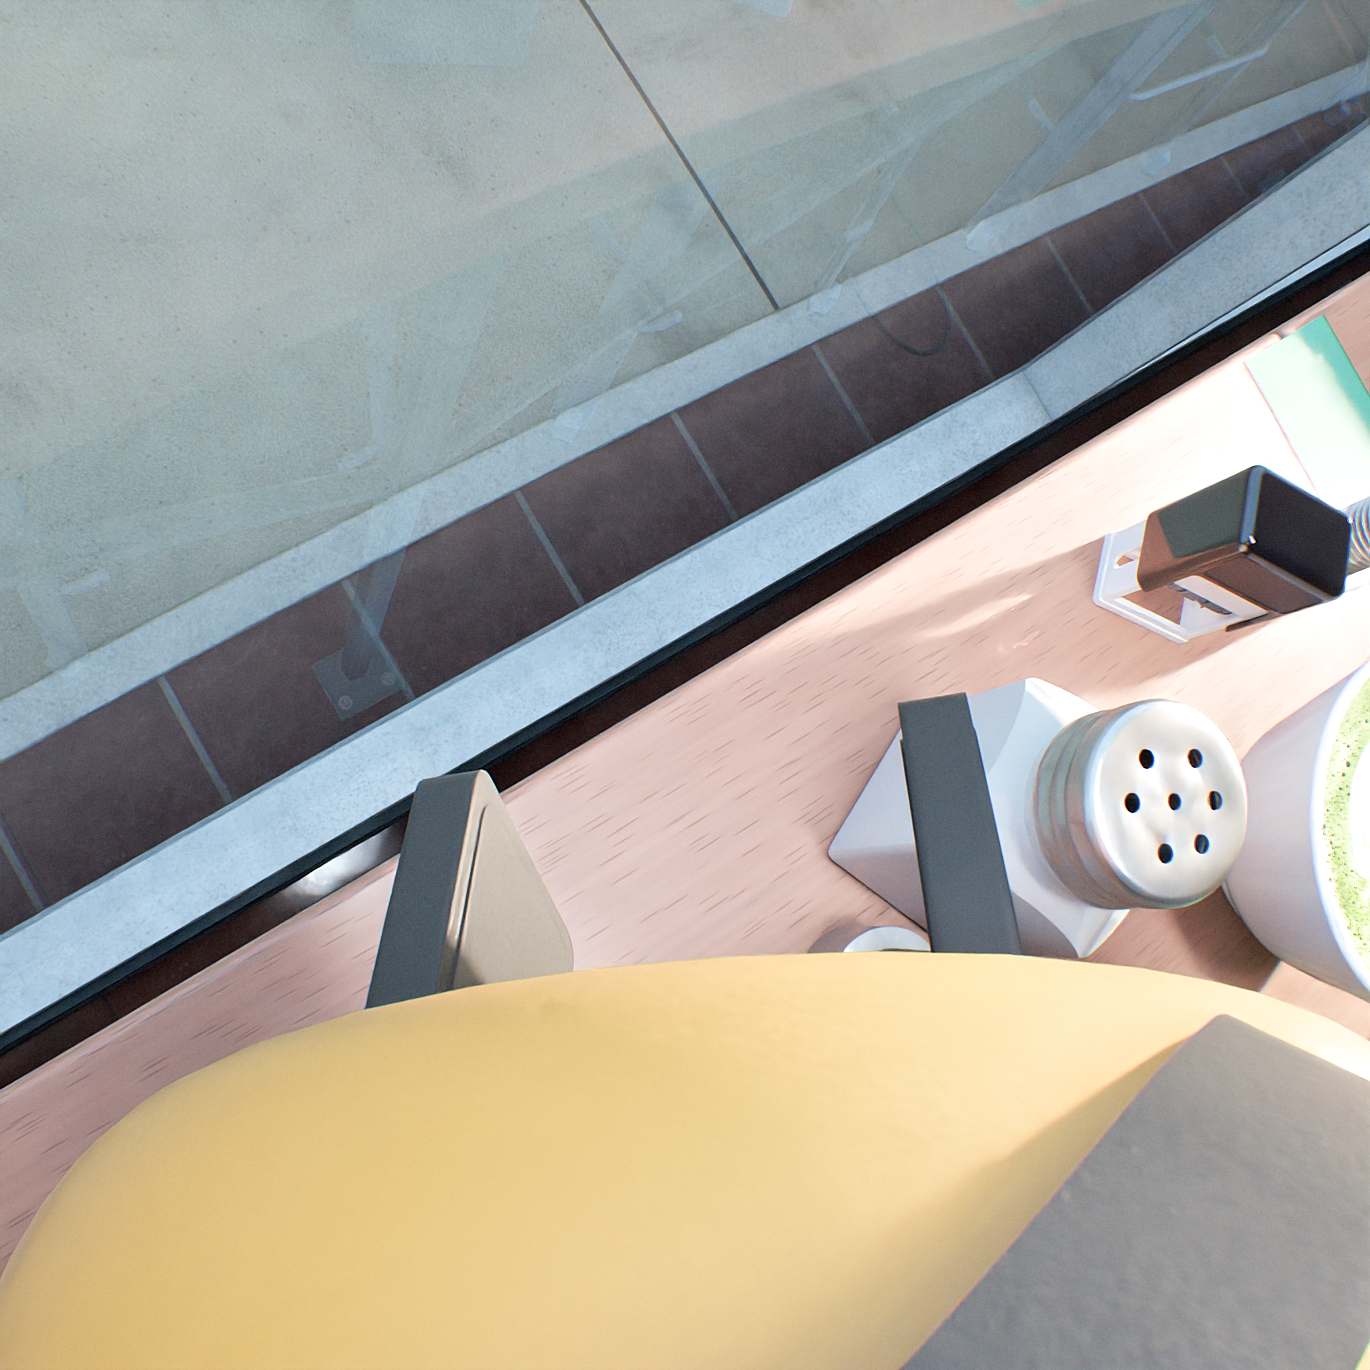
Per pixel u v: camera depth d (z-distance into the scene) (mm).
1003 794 242
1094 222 1579
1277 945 306
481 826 73
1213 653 349
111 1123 243
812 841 301
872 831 282
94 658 1115
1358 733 288
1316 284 1893
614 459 1311
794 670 308
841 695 311
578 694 1192
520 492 1274
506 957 73
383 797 1120
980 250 1505
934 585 324
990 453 1384
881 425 1417
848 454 1397
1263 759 309
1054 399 1399
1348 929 276
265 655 1168
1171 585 320
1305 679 359
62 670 1104
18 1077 1152
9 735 1080
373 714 1189
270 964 259
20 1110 238
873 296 1443
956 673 322
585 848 284
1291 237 1024
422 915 67
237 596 1166
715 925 290
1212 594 311
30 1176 236
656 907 287
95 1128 242
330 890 1280
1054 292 1534
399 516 1227
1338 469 379
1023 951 272
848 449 1398
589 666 1200
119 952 1026
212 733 1140
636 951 284
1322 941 278
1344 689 284
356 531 1212
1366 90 1834
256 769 1147
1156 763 221
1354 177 940
